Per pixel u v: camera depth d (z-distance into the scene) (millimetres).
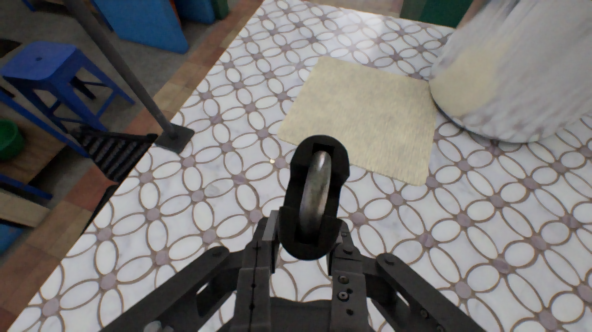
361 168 459
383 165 457
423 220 408
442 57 488
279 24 693
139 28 1820
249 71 596
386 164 458
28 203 1160
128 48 1939
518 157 468
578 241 389
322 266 374
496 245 387
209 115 527
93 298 355
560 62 325
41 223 1238
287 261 378
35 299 355
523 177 447
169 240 396
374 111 523
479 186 438
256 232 137
